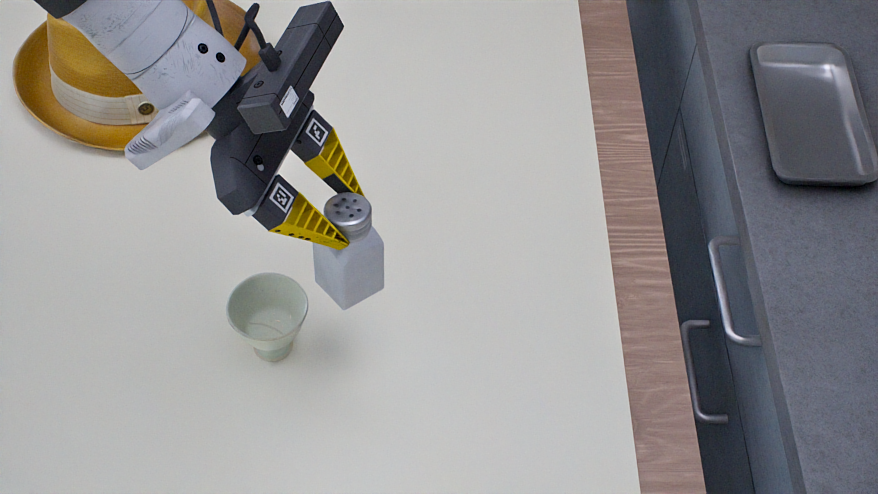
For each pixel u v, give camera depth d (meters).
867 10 1.390
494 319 1.201
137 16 0.852
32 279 1.210
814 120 1.276
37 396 1.128
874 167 1.206
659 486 1.098
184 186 1.292
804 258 1.162
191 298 1.203
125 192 1.284
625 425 1.132
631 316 1.213
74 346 1.163
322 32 0.885
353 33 1.450
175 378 1.145
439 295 1.216
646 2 1.775
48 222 1.255
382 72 1.410
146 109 1.324
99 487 1.073
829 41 1.355
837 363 1.089
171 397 1.132
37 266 1.220
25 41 1.390
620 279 1.241
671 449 1.122
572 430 1.127
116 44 0.860
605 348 1.185
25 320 1.179
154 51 0.863
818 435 1.043
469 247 1.256
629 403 1.150
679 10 1.565
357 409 1.132
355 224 0.962
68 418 1.115
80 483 1.075
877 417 1.056
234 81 0.890
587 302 1.218
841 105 1.290
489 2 1.494
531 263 1.246
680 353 1.188
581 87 1.408
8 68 1.391
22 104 1.326
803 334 1.108
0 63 1.396
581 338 1.191
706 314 1.421
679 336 1.200
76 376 1.142
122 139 1.327
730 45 1.345
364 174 1.312
